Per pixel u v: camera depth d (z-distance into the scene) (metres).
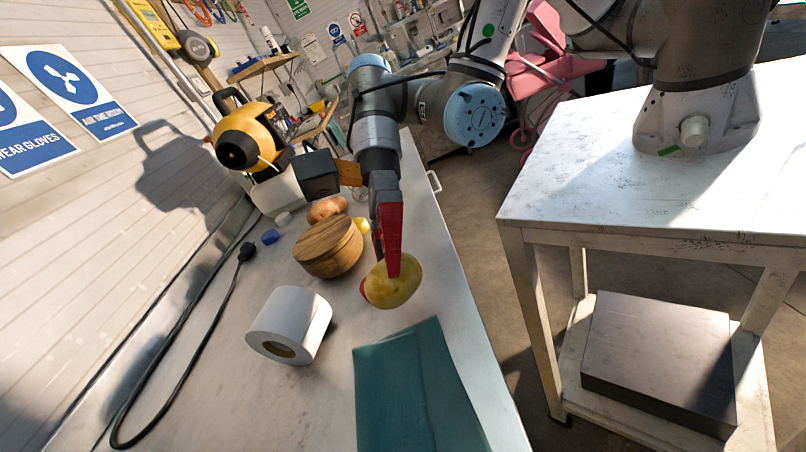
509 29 0.277
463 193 2.208
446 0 2.213
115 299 0.585
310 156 0.319
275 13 2.325
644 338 0.745
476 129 0.293
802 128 0.336
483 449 0.251
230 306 0.613
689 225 0.304
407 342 0.363
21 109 0.558
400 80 0.323
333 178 0.333
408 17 2.253
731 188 0.316
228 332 0.544
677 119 0.363
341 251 0.496
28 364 0.447
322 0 2.305
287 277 0.607
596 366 0.742
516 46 2.095
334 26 2.404
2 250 0.467
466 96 0.286
